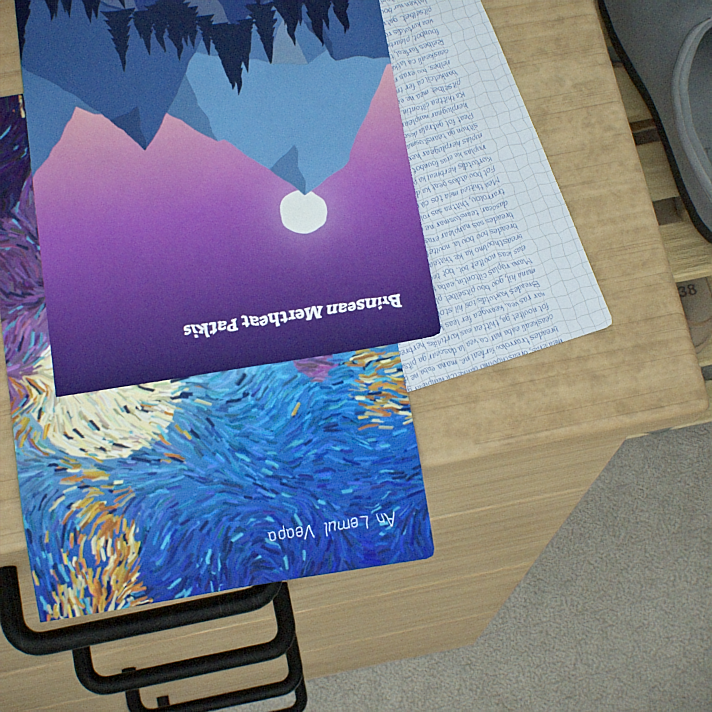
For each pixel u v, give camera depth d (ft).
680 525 4.880
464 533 2.575
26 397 1.849
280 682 3.286
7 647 2.695
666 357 1.877
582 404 1.857
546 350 1.878
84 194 1.930
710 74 3.312
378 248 1.910
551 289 1.900
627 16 3.250
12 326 1.876
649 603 4.802
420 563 2.781
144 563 1.809
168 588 1.816
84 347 1.867
